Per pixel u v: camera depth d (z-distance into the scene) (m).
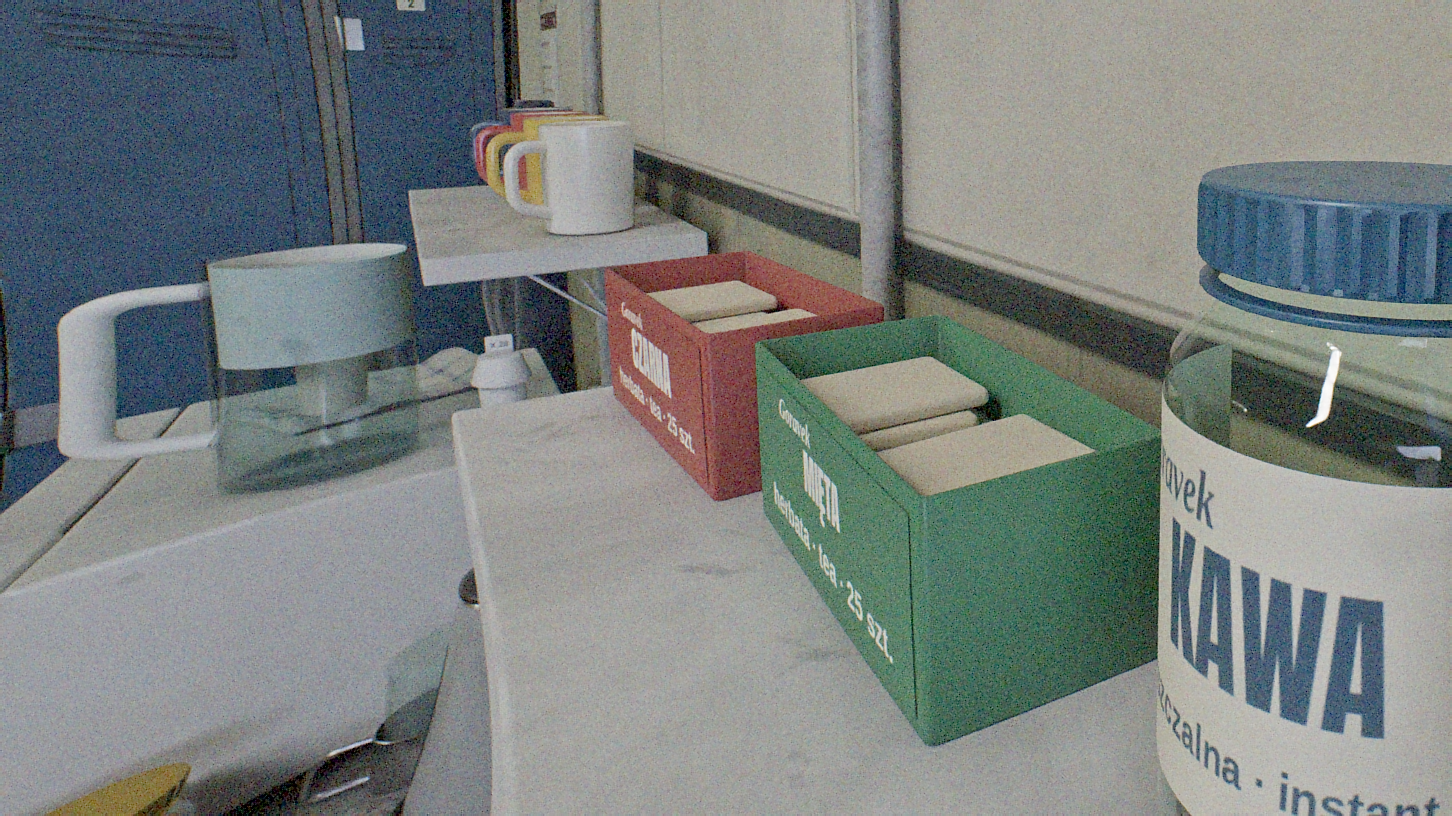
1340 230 0.144
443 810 0.834
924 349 0.346
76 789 0.904
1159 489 0.238
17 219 1.788
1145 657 0.241
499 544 0.290
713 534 0.303
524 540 0.293
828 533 0.255
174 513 0.939
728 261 0.457
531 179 0.906
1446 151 0.277
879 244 0.550
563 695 0.221
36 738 0.888
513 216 0.916
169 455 1.068
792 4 0.679
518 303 1.617
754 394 0.332
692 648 0.241
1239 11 0.338
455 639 0.844
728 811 0.187
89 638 0.884
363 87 1.954
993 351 0.314
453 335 2.094
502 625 0.248
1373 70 0.295
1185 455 0.161
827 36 0.632
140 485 1.007
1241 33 0.338
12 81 1.772
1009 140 0.464
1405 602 0.140
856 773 0.199
